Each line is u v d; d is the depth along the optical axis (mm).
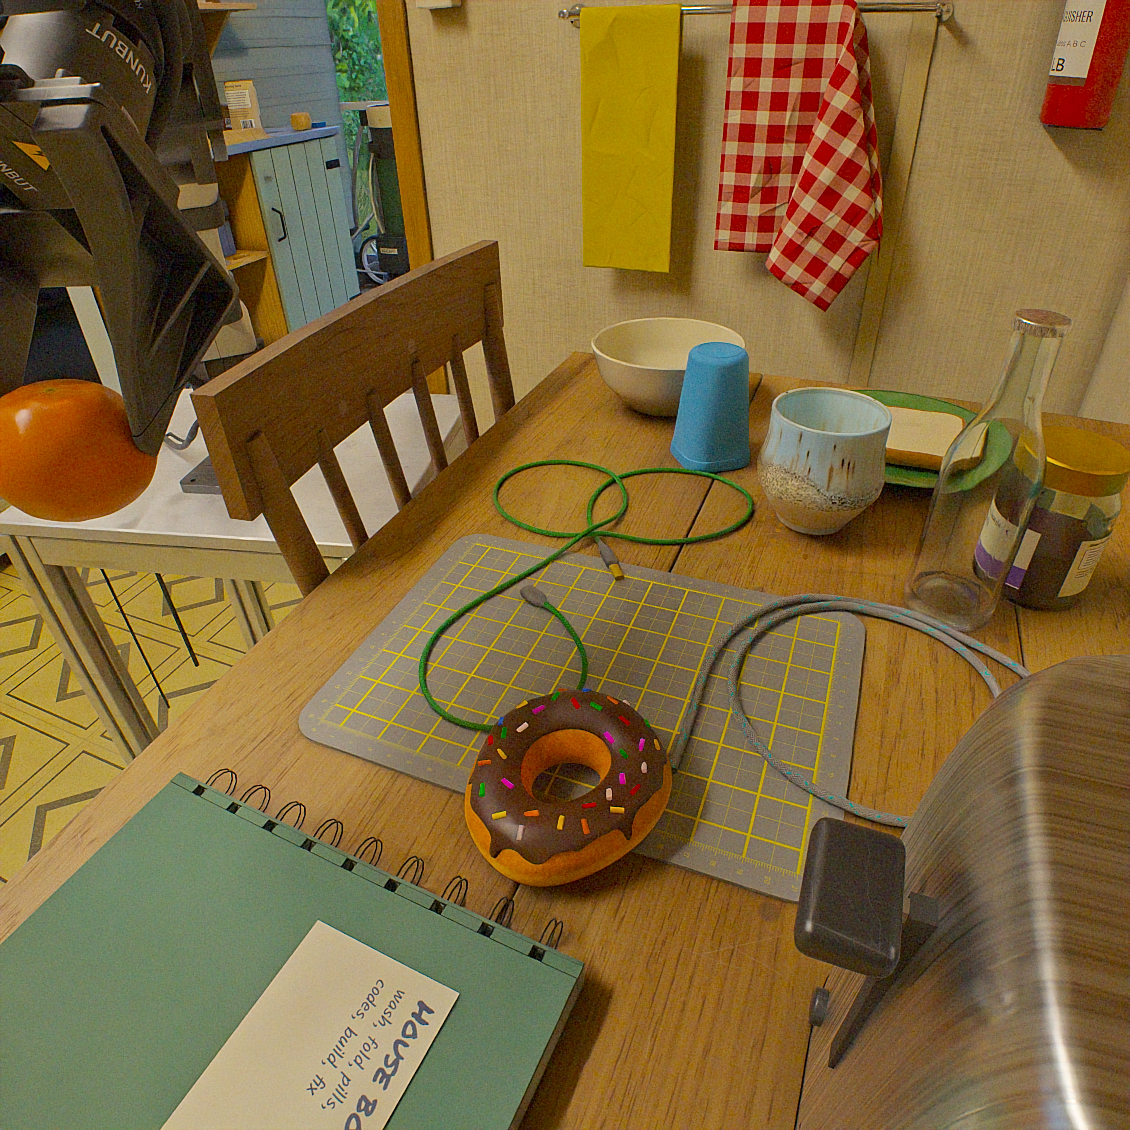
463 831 359
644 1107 259
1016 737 160
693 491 618
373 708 424
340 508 583
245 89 2674
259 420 478
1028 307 1147
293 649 471
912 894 160
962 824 161
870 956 147
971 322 1194
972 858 150
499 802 327
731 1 1071
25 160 234
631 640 466
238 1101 246
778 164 1118
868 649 455
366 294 599
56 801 1270
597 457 672
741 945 308
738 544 553
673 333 791
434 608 498
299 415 521
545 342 1521
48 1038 263
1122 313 1067
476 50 1248
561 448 689
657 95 1128
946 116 1049
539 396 790
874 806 362
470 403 751
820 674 436
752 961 302
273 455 489
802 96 1055
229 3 2594
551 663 451
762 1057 272
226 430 449
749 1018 284
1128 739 154
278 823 343
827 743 393
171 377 291
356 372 582
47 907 307
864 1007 181
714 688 430
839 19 983
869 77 1012
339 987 279
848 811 356
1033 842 137
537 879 315
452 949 292
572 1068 271
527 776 351
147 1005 274
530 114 1277
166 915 305
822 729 401
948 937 146
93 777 1314
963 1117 118
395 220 3268
